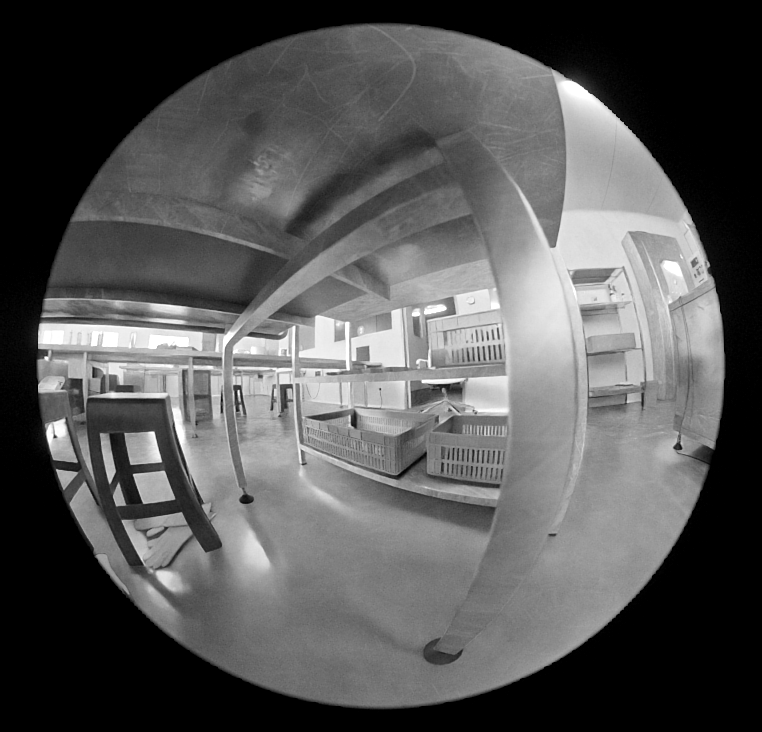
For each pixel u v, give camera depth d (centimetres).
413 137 9.5
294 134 7.8
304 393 474.4
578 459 27.5
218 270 25.4
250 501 54.2
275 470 87.3
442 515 52.7
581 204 103.4
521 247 7.3
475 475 52.4
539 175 9.8
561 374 6.4
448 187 9.6
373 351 338.6
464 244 27.6
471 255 30.6
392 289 87.8
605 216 87.1
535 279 7.0
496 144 8.2
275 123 5.8
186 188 7.9
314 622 12.9
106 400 12.2
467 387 240.5
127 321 25.6
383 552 37.8
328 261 19.5
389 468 63.6
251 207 15.9
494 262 8.3
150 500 25.9
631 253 69.9
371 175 14.8
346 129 8.4
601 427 79.4
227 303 39.6
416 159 12.4
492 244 8.3
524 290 7.5
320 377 85.7
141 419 21.1
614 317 114.0
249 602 12.7
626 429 56.6
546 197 12.6
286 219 20.0
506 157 9.4
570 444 5.8
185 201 9.5
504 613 10.1
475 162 7.9
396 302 104.6
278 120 5.6
